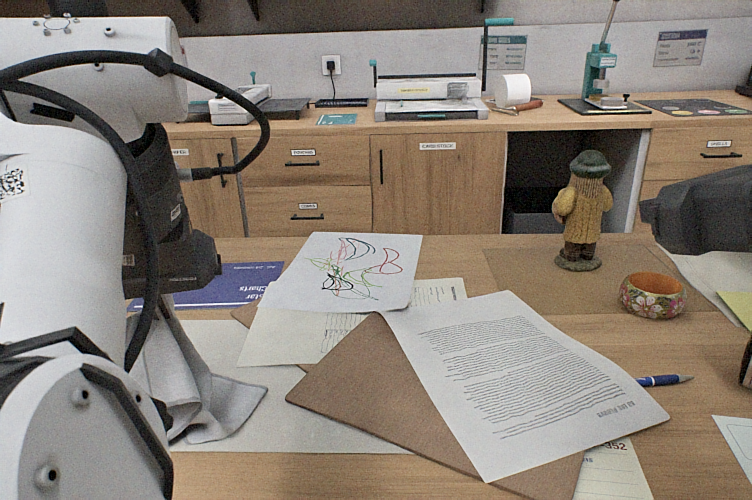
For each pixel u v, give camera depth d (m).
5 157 0.254
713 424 0.515
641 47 2.318
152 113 0.329
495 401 0.548
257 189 2.001
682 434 0.504
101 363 0.178
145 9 2.360
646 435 0.504
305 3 2.320
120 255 0.269
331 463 0.487
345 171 1.956
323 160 1.942
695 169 1.892
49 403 0.152
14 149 0.255
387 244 0.936
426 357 0.613
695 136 1.844
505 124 1.861
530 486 0.449
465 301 0.743
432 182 1.958
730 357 0.610
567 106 2.101
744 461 0.472
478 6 2.293
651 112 1.928
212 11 2.351
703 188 0.382
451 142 1.892
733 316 0.685
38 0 2.366
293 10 2.334
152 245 0.293
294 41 2.373
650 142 1.862
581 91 2.406
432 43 2.350
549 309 0.719
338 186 1.981
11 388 0.150
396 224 2.035
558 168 2.553
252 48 2.394
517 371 0.590
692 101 2.128
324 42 2.369
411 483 0.463
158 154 0.367
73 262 0.233
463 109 1.916
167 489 0.188
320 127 1.904
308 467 0.483
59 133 0.265
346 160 1.938
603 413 0.518
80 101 0.311
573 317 0.699
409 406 0.541
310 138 1.910
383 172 1.951
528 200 2.402
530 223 2.090
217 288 0.802
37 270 0.221
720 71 2.345
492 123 1.870
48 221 0.238
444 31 2.327
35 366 0.162
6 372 0.161
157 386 0.500
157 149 0.368
